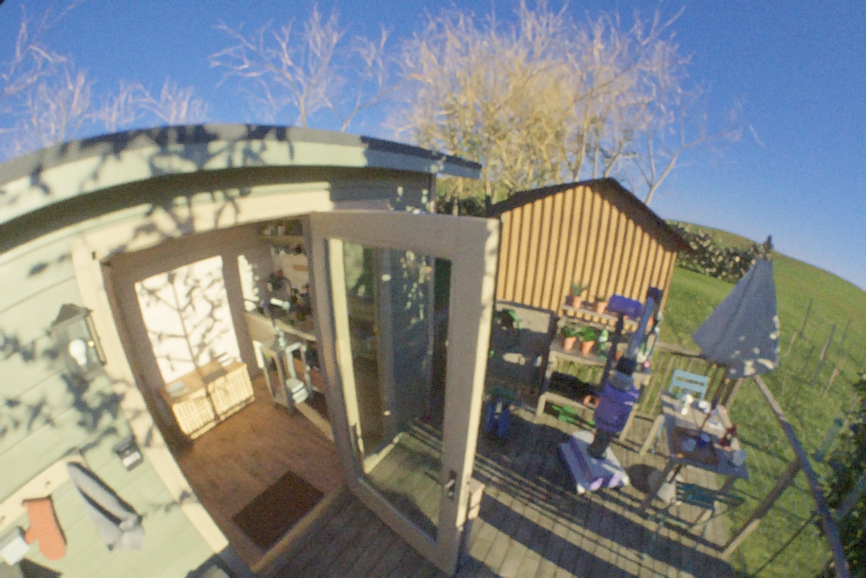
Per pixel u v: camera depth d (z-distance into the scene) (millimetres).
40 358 542
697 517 1980
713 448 1831
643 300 4060
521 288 4321
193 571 1222
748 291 1497
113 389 836
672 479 2344
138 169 543
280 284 3845
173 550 1114
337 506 2338
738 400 3657
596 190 3500
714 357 1714
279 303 2936
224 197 1078
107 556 771
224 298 3284
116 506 791
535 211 3782
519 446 3020
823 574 854
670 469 1933
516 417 3112
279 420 3210
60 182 351
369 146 1309
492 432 3201
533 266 4150
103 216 656
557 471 2720
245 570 1562
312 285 1749
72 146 337
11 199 233
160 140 561
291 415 3288
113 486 842
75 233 580
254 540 1944
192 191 940
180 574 1142
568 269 4057
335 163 1180
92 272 671
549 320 3358
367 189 1831
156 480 1041
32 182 274
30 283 464
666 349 2861
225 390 3069
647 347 2788
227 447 2769
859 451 630
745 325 1534
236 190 1113
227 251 3145
